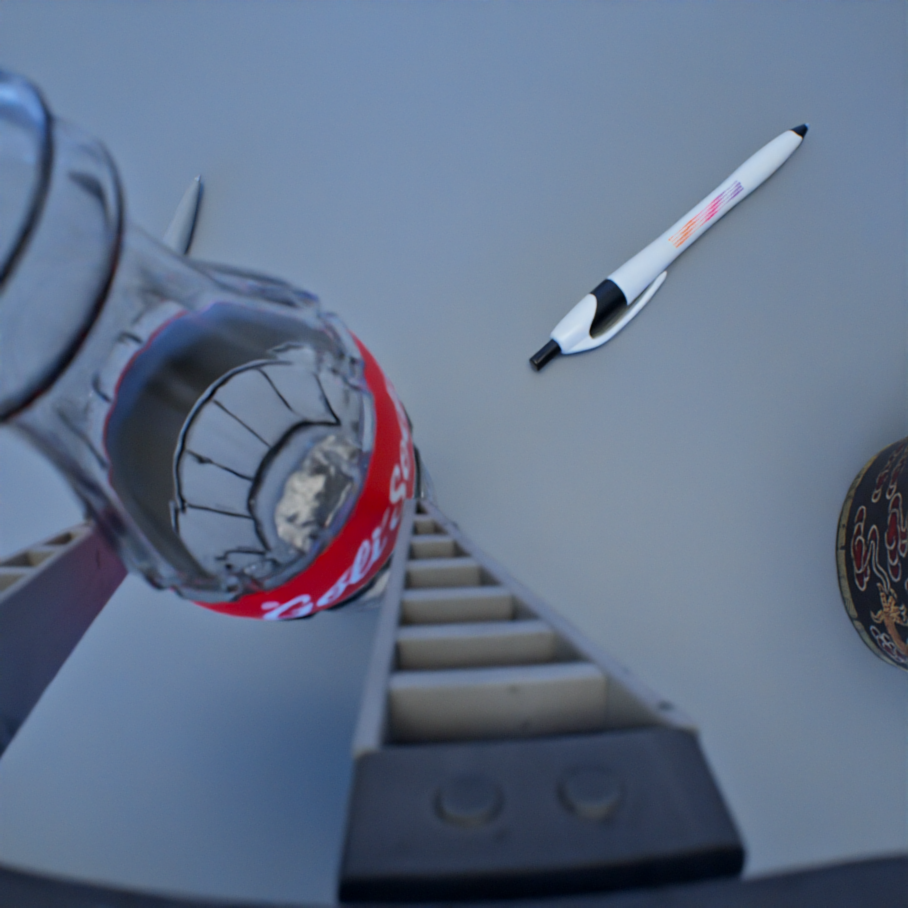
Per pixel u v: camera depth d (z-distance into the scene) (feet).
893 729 0.608
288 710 0.636
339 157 0.743
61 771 0.628
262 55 0.778
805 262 0.703
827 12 0.775
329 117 0.754
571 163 0.731
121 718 0.638
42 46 0.811
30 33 0.820
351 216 0.727
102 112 0.776
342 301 0.709
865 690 0.617
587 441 0.674
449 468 0.674
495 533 0.661
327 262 0.718
